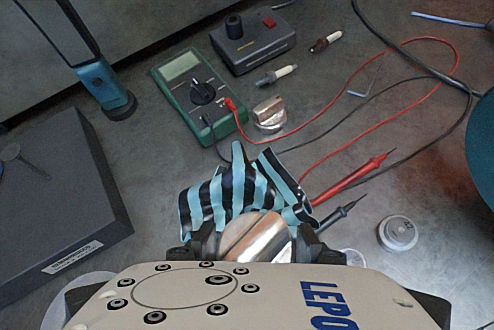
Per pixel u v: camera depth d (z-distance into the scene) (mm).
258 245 170
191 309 81
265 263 119
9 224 384
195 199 389
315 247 154
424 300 121
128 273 109
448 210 368
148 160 458
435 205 373
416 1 532
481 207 364
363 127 434
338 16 539
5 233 379
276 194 378
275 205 380
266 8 528
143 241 403
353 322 76
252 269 110
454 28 493
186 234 353
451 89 442
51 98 547
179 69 483
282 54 516
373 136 426
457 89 441
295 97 473
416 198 380
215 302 84
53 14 352
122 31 486
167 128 480
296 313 79
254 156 437
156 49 564
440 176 388
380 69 469
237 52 490
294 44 510
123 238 405
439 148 405
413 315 83
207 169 438
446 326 109
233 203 405
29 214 386
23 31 419
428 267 343
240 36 500
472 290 327
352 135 431
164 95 511
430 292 332
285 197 398
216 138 450
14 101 481
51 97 548
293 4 569
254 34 503
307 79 485
